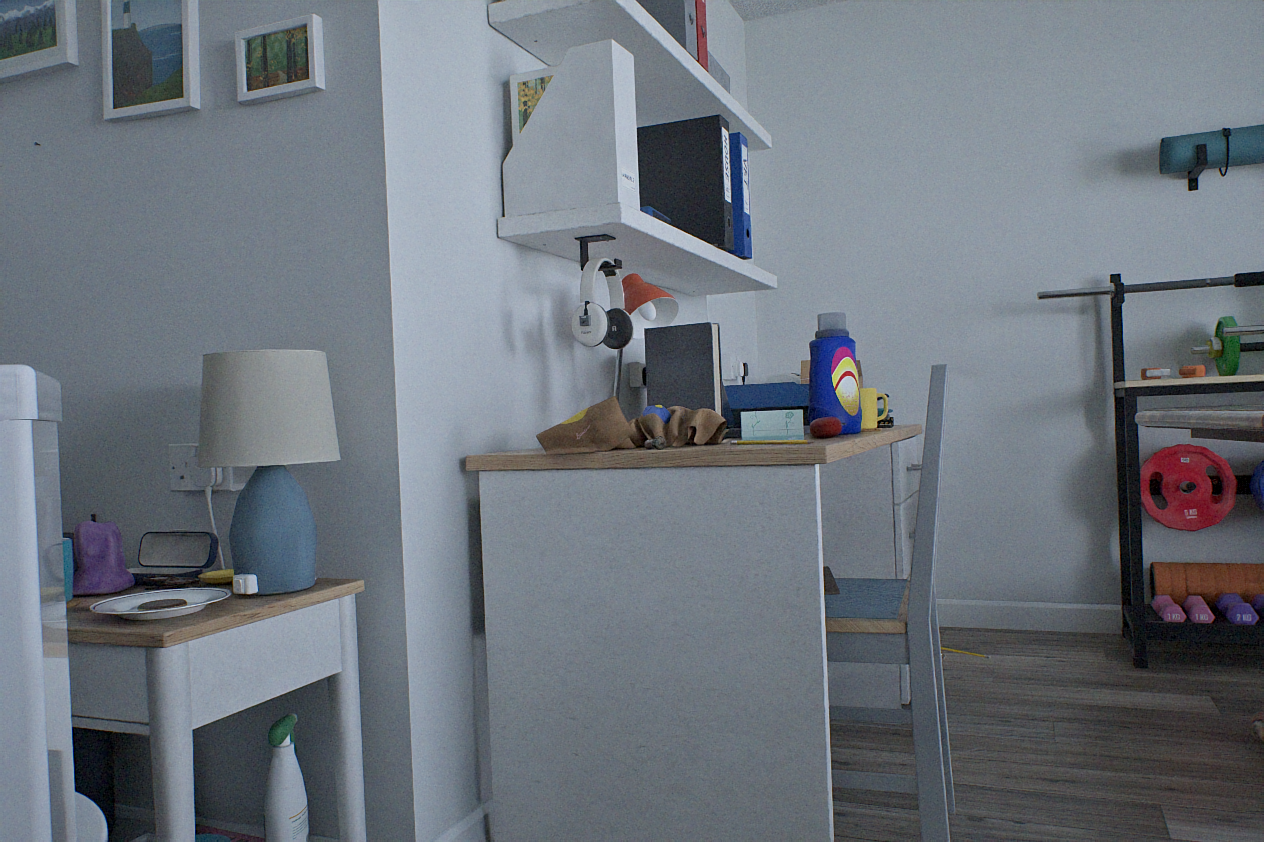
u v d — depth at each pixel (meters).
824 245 3.620
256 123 1.701
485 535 1.754
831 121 3.599
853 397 2.062
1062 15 3.295
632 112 1.914
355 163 1.623
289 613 1.459
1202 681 2.690
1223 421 1.850
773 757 1.561
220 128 1.733
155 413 1.810
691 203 2.390
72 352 1.888
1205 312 3.157
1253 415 1.740
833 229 3.606
